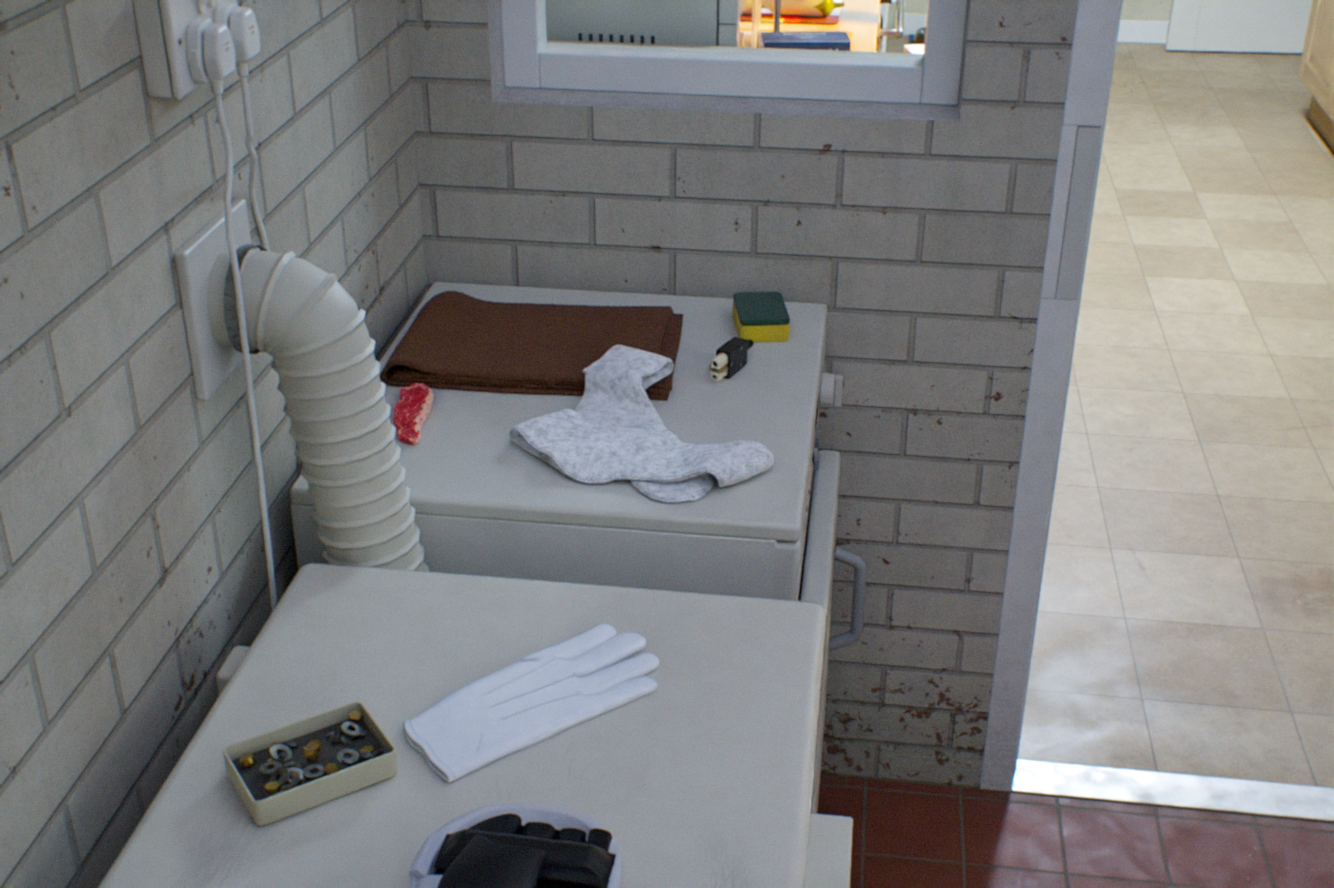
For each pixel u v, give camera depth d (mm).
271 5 1627
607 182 2156
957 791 2555
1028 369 2202
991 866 2405
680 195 2151
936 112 2087
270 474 1710
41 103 1195
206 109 1486
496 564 1717
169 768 1503
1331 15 5380
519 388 1914
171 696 1496
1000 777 2543
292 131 1707
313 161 1777
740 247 2175
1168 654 2886
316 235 1802
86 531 1308
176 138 1427
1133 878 2385
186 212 1457
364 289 1986
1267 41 6593
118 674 1384
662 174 2140
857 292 2183
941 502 2321
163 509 1451
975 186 2090
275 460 1721
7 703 1204
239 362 1573
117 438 1352
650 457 1739
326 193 1826
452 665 1428
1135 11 6743
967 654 2440
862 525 2357
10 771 1215
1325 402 3785
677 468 1713
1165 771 2601
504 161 2162
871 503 2337
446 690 1396
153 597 1443
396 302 2125
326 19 1789
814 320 2107
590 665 1411
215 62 1366
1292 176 5244
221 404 1566
